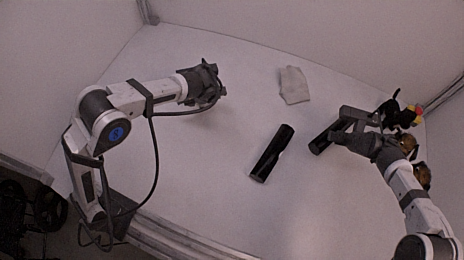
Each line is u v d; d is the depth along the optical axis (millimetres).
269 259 535
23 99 485
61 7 494
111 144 298
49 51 524
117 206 530
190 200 610
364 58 696
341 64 778
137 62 839
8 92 423
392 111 641
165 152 673
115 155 667
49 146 646
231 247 545
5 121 436
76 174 299
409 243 181
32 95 516
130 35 893
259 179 598
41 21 448
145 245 518
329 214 583
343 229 560
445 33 418
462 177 426
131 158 663
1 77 385
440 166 553
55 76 586
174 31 917
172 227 539
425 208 199
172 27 930
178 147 680
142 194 615
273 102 749
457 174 453
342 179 628
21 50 422
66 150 276
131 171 645
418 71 600
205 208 600
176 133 700
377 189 607
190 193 619
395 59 622
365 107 743
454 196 438
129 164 655
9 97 431
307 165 651
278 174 641
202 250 514
